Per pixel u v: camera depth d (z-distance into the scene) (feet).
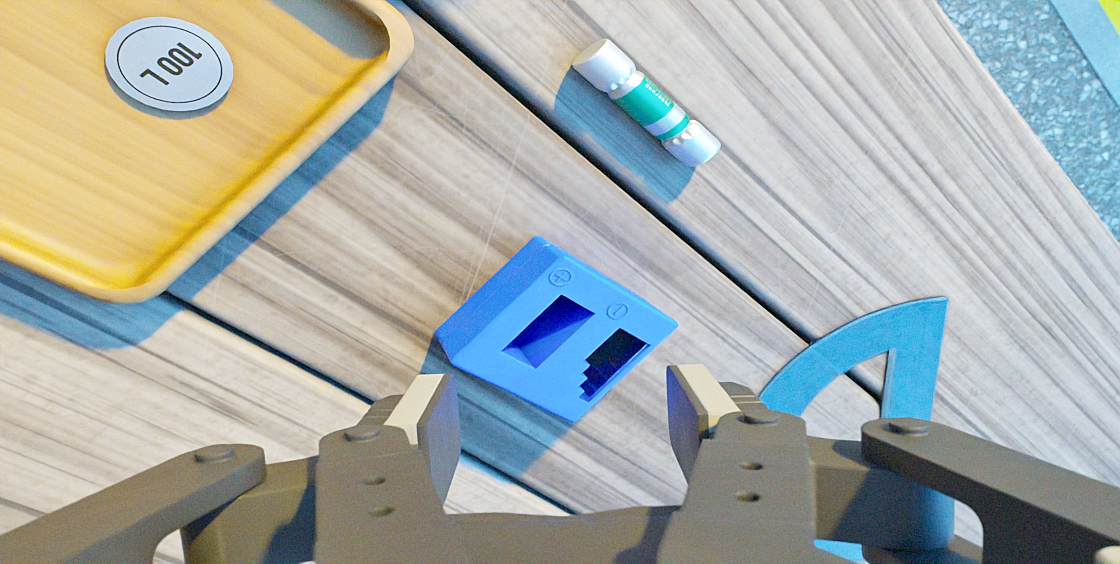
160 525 0.329
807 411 1.079
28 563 0.287
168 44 0.678
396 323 0.863
